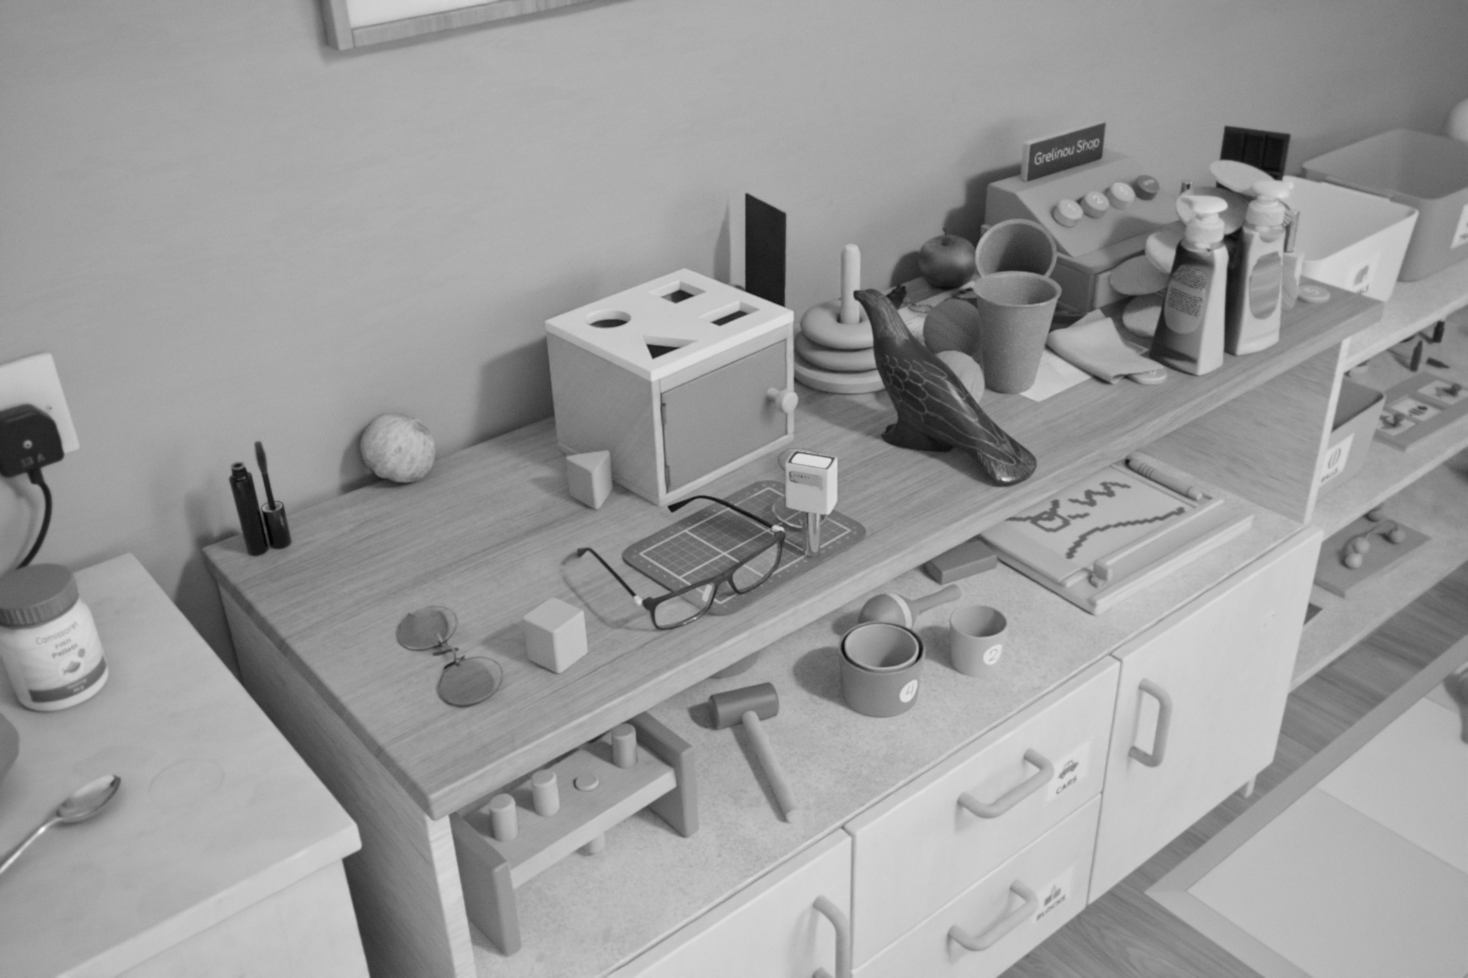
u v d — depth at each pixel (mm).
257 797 926
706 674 1084
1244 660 1748
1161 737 1589
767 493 1267
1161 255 1482
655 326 1265
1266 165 1596
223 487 1239
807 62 1476
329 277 1225
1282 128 2121
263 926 901
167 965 865
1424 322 1883
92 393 1133
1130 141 1890
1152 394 1415
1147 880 1866
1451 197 1919
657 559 1182
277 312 1207
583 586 1156
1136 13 1792
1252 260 1439
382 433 1267
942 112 1636
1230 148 1608
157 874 870
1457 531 2429
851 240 1622
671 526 1225
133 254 1111
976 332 1454
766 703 1447
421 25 1166
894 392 1312
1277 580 1717
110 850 889
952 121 1653
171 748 970
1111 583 1630
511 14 1214
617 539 1215
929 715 1465
